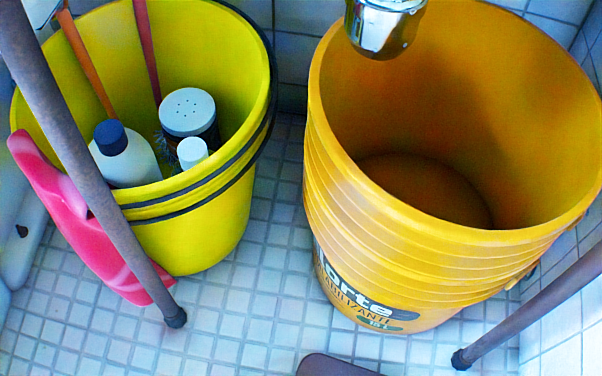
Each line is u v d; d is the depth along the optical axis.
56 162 0.599
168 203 0.490
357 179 0.397
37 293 0.709
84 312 0.699
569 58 0.482
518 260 0.425
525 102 0.570
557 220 0.380
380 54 0.376
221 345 0.686
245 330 0.701
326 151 0.446
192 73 0.704
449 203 0.710
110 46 0.642
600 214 0.521
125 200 0.461
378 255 0.458
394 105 0.666
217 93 0.713
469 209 0.705
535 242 0.404
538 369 0.600
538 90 0.543
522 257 0.426
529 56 0.531
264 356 0.680
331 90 0.543
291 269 0.751
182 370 0.665
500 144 0.640
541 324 0.627
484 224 0.693
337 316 0.714
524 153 0.600
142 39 0.629
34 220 0.745
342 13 0.694
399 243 0.431
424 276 0.449
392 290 0.502
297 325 0.706
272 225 0.787
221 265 0.751
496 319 0.712
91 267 0.572
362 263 0.489
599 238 0.514
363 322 0.683
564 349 0.541
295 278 0.743
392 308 0.580
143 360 0.668
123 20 0.623
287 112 0.934
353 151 0.710
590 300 0.508
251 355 0.680
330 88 0.537
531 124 0.573
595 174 0.414
